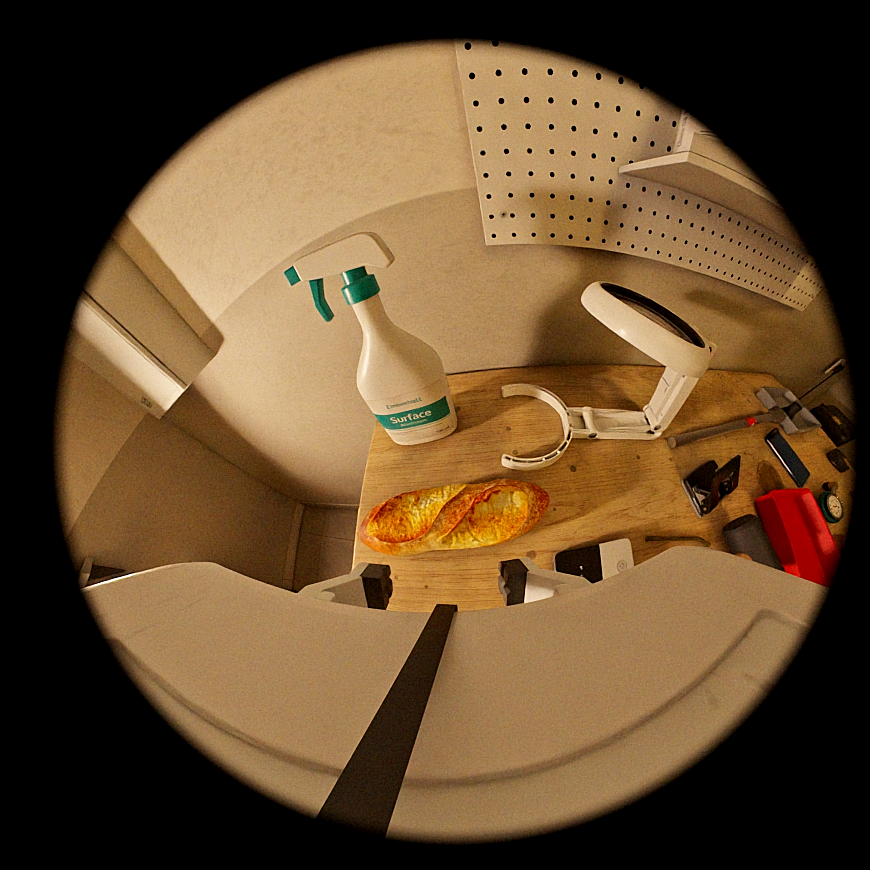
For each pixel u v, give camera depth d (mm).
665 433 237
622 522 195
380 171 108
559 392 319
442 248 204
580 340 317
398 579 211
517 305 276
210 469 627
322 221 145
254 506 881
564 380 332
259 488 945
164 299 125
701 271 130
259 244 141
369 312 156
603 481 229
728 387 244
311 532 1190
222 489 684
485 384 355
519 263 218
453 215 164
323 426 527
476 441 297
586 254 187
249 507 842
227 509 691
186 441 504
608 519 202
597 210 122
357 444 608
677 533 161
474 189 135
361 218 155
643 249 143
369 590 70
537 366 378
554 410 302
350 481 863
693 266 130
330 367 364
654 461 221
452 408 281
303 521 1246
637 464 227
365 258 116
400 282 243
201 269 127
